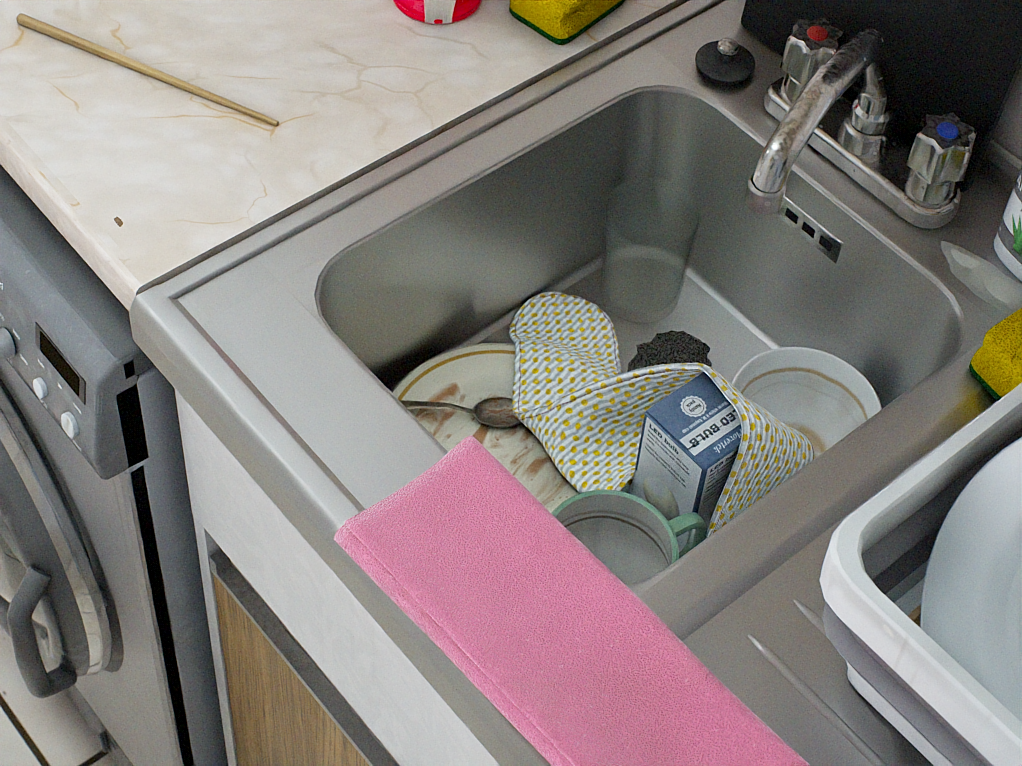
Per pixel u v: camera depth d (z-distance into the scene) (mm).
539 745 967
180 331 1155
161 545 1414
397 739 1223
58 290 1273
